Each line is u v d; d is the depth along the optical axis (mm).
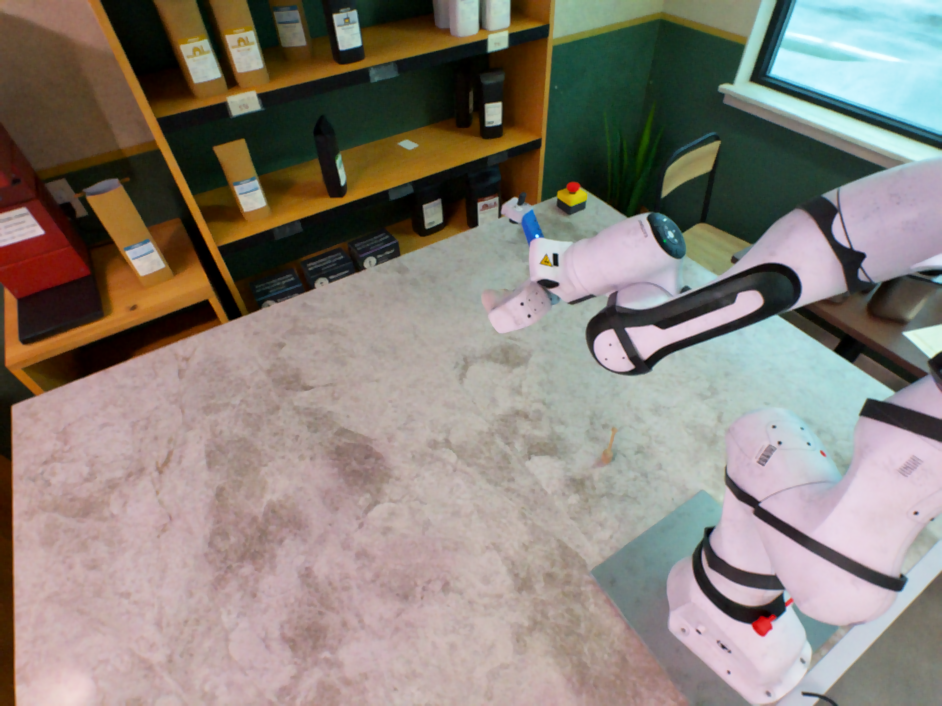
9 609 1487
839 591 504
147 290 1428
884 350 1295
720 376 1181
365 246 1883
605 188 2782
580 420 1109
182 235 1606
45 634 847
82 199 1504
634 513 963
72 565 924
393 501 993
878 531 500
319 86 1338
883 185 496
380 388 1184
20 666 816
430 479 1023
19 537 962
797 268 538
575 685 780
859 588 498
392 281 1444
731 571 674
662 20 2260
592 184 2703
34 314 1327
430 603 865
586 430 1091
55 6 1230
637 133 2640
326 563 915
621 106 2469
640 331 634
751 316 565
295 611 862
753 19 1943
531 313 768
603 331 658
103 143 1449
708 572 733
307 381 1204
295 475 1037
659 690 772
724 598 719
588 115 2389
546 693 774
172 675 803
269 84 1317
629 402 1138
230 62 1267
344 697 777
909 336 1313
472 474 1028
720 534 691
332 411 1143
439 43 1499
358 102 1760
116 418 1146
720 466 1025
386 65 1398
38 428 1133
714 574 718
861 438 519
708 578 736
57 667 814
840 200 522
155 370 1241
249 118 1605
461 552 922
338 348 1274
